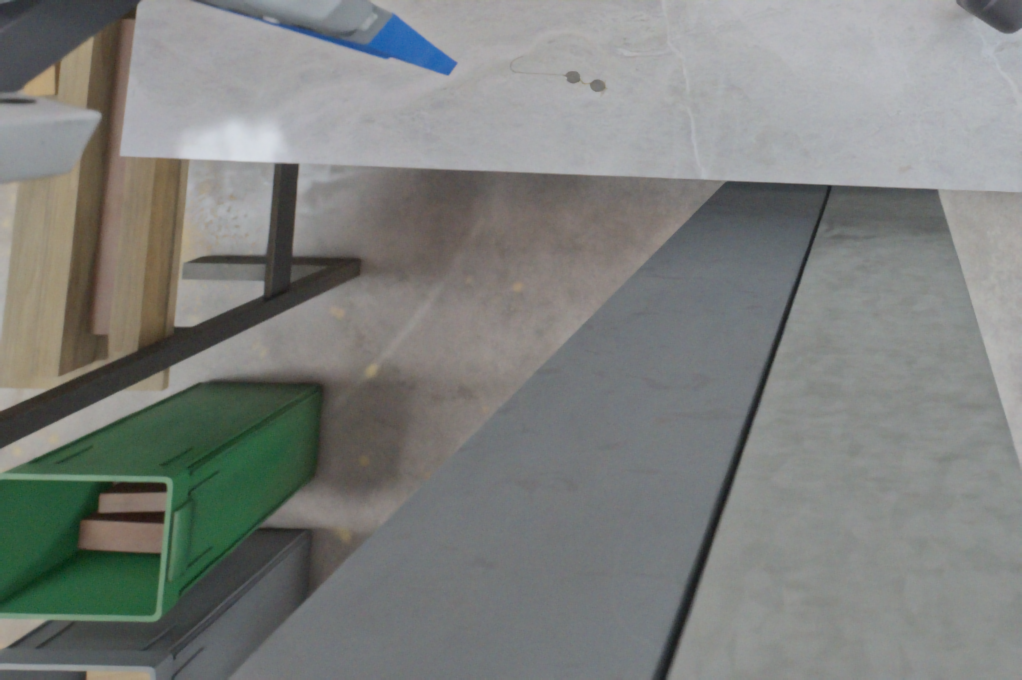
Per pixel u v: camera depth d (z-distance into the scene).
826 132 0.654
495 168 0.651
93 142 1.005
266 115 0.654
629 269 1.347
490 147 0.652
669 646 0.216
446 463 0.297
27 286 1.020
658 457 0.303
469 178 1.358
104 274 1.003
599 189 1.358
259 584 1.192
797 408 0.344
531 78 0.657
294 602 1.268
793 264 0.544
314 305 1.340
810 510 0.273
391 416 1.325
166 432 1.154
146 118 0.654
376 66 0.658
